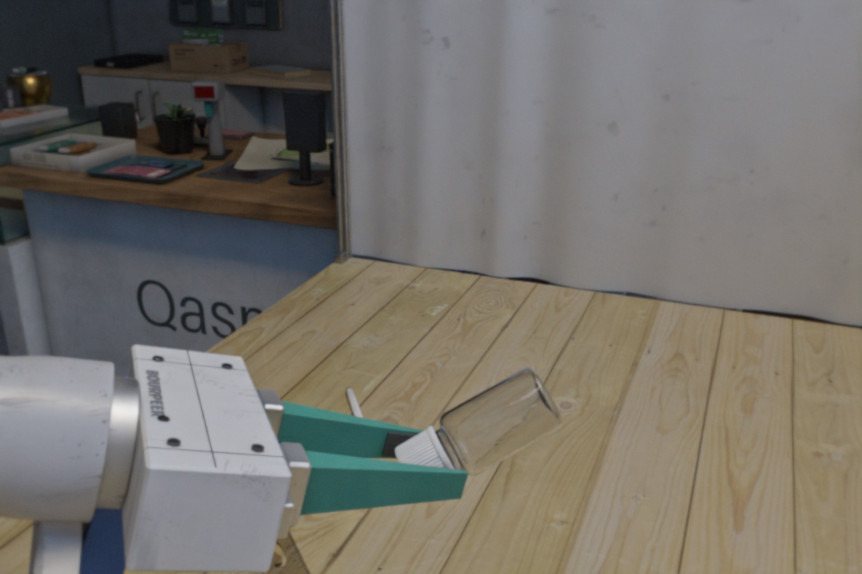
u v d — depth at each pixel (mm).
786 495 911
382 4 1423
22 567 802
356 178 1557
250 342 1255
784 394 1116
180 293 2059
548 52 1357
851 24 1190
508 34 1354
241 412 420
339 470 418
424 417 1059
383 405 1086
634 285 1435
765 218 1318
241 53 3990
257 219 1807
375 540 840
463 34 1389
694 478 940
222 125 3899
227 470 362
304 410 475
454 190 1488
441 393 1115
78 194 1963
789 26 1213
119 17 4316
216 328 2055
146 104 4013
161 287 2074
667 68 1295
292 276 1921
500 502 898
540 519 872
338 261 1562
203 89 2056
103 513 408
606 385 1137
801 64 1227
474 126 1435
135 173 1949
